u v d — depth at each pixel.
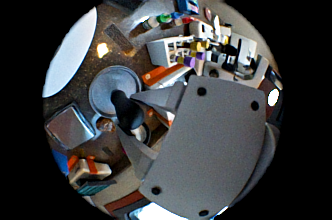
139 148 0.064
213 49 0.432
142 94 0.092
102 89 0.120
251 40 0.214
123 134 0.082
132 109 0.086
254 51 0.267
